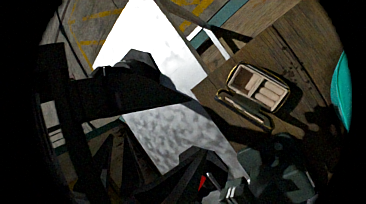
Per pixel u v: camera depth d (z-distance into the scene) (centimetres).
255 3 94.2
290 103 25.4
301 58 22.7
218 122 33.1
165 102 9.9
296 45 22.6
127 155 15.4
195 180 10.4
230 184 30.4
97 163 14.3
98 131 168.9
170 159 61.2
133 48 53.7
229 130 32.4
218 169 50.3
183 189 9.1
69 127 5.9
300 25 21.4
